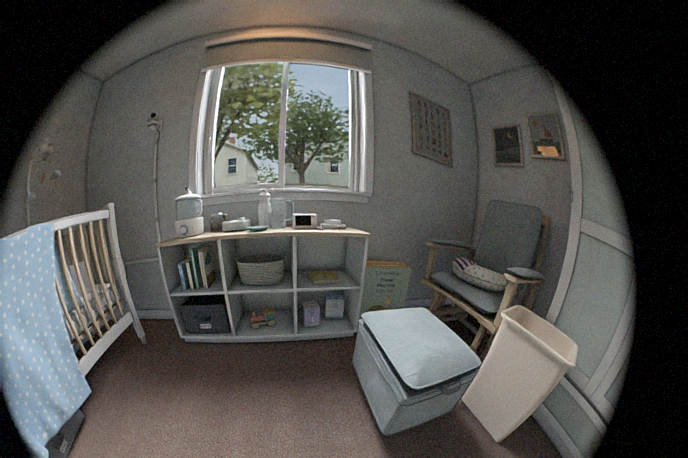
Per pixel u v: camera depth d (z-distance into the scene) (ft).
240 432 2.021
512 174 2.582
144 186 2.933
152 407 2.016
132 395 2.068
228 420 2.161
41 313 0.736
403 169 3.658
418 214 4.165
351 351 3.639
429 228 4.352
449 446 1.637
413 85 2.597
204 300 4.145
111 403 1.746
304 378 3.007
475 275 2.715
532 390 1.081
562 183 1.189
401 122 3.126
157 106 2.095
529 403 1.072
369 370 2.368
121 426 1.493
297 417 2.326
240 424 2.134
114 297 2.457
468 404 2.117
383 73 2.462
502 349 1.651
